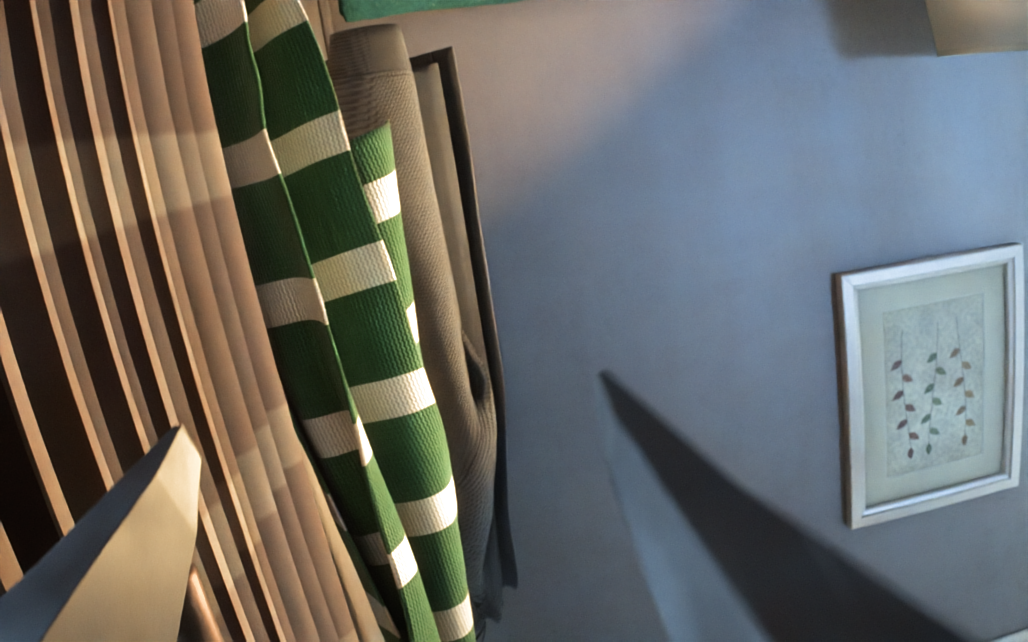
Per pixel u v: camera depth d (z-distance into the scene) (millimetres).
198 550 247
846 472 1274
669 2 1090
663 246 1177
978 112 1138
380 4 972
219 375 286
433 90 902
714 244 1179
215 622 152
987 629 1382
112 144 221
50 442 182
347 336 602
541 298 1191
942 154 1153
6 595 96
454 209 933
